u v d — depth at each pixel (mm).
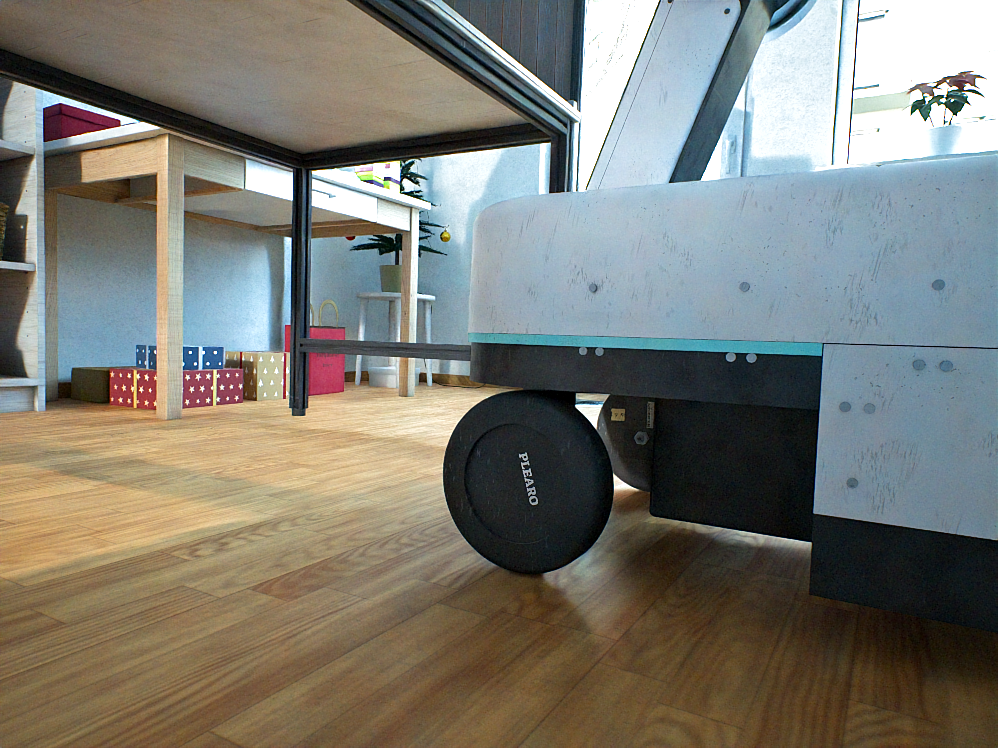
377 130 1617
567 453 645
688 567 728
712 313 561
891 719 444
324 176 2113
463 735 408
